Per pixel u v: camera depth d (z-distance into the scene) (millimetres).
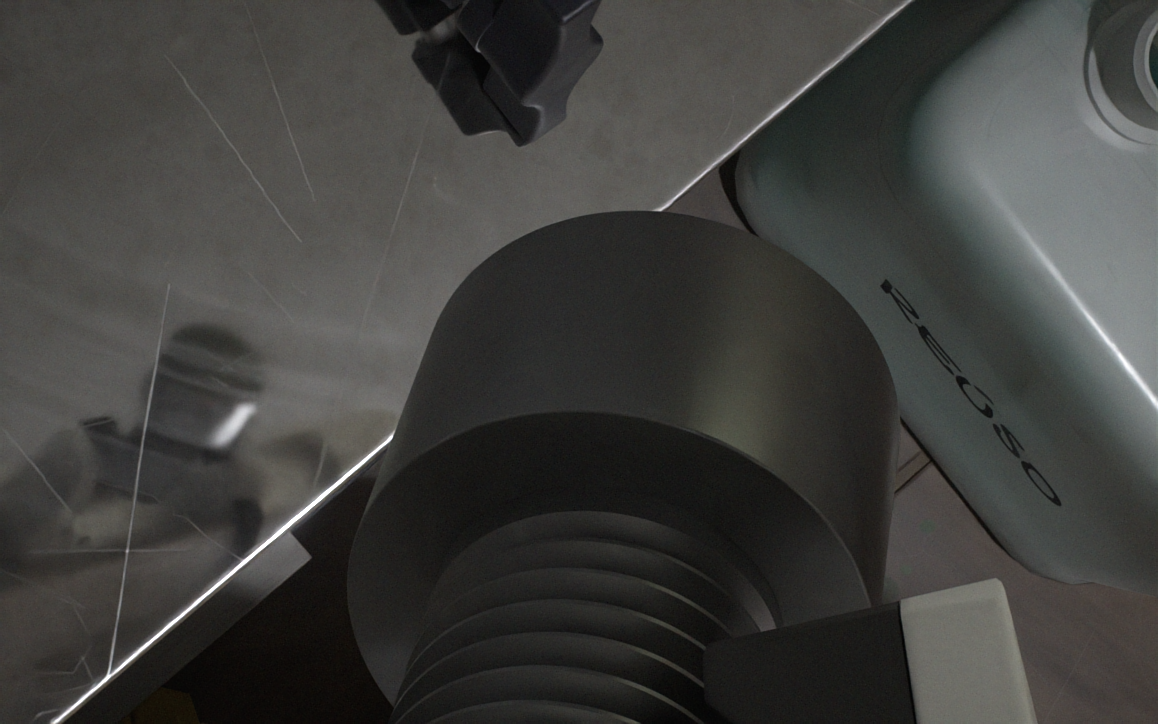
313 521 1329
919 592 1393
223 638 1321
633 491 137
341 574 1332
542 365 138
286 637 1327
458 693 127
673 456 135
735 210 1371
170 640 1014
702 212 1368
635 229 148
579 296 143
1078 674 1411
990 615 116
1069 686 1410
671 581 133
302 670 1329
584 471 136
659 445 135
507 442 136
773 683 117
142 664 1012
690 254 146
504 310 145
